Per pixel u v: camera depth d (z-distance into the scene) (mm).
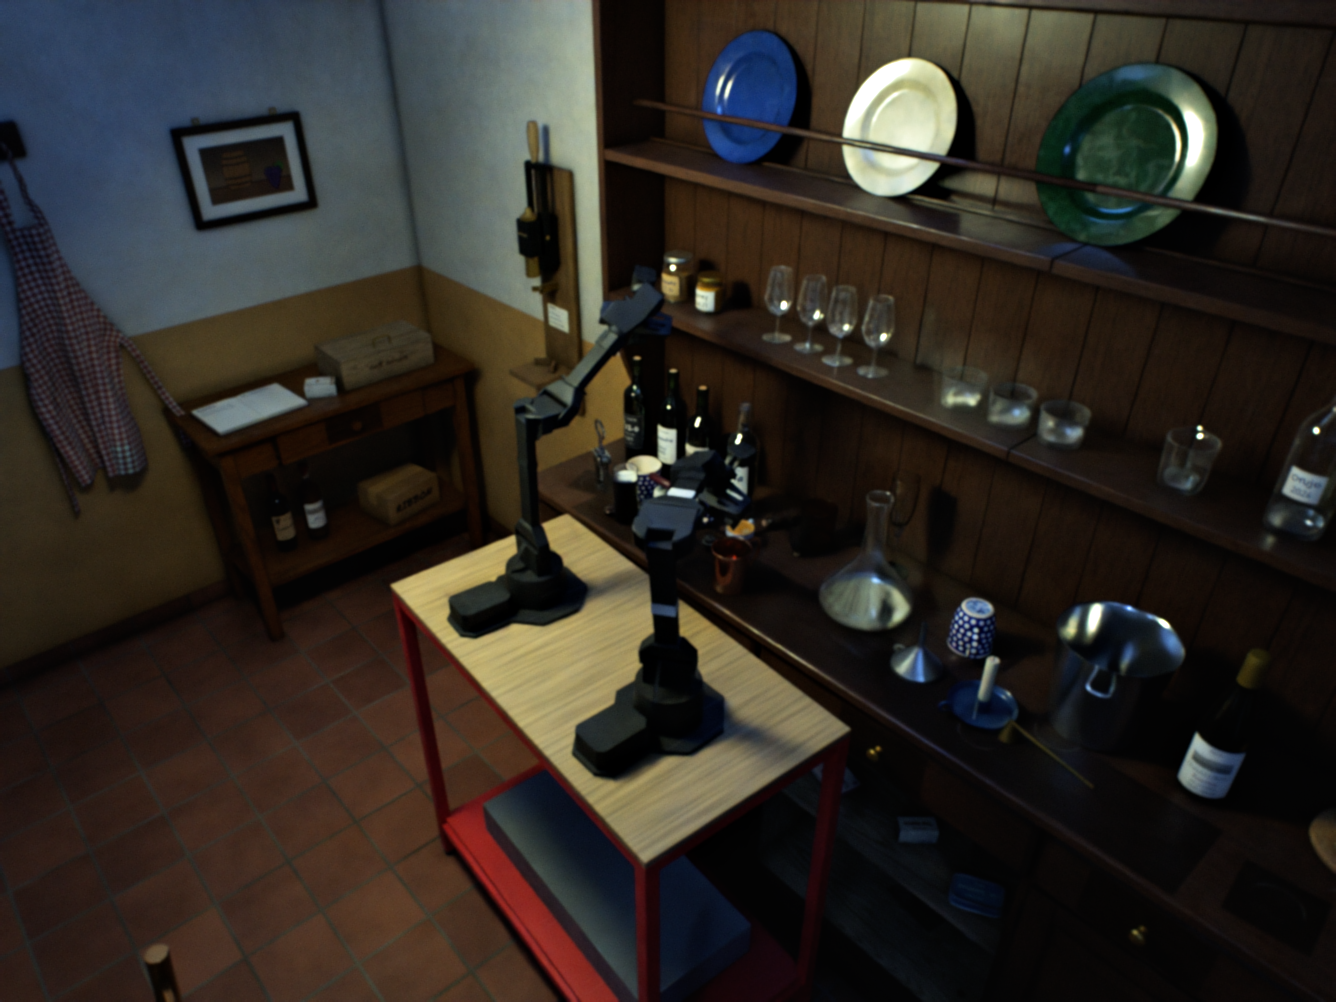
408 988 2284
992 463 1931
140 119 2776
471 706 3081
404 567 3732
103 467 3112
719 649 1911
